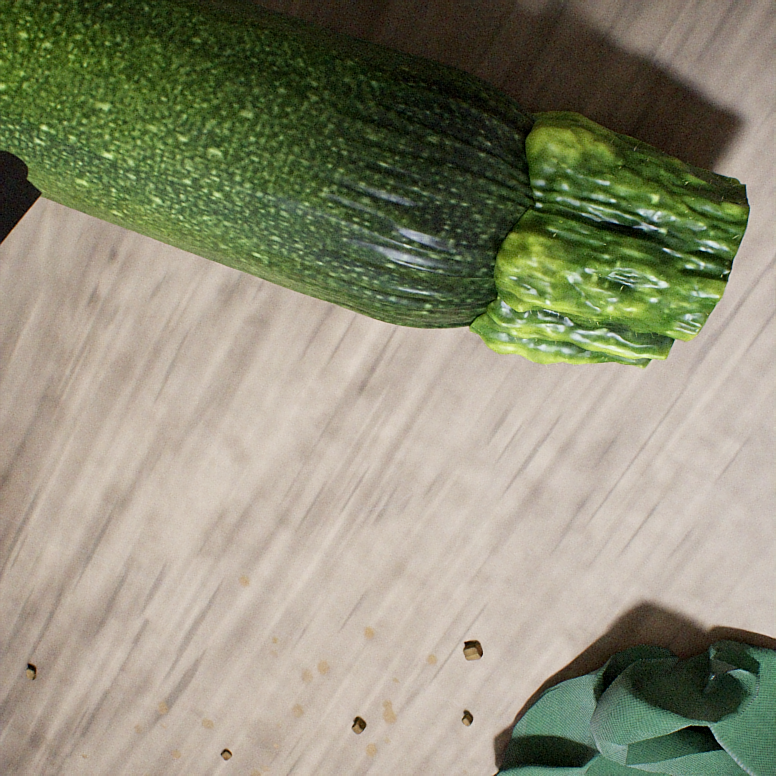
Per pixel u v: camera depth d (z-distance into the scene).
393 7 0.232
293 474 0.264
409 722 0.273
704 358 0.234
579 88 0.227
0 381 0.278
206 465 0.270
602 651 0.256
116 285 0.264
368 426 0.257
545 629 0.258
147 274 0.261
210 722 0.287
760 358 0.231
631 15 0.221
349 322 0.252
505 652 0.262
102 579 0.285
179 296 0.261
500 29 0.228
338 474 0.262
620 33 0.223
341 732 0.279
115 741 0.297
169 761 0.294
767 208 0.224
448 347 0.248
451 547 0.259
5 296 0.272
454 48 0.231
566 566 0.253
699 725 0.237
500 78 0.231
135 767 0.298
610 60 0.224
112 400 0.272
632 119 0.226
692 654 0.251
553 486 0.249
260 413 0.263
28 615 0.294
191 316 0.261
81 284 0.266
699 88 0.221
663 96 0.223
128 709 0.293
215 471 0.269
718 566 0.244
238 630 0.279
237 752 0.288
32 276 0.269
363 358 0.253
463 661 0.266
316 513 0.265
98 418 0.274
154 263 0.260
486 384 0.247
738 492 0.239
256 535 0.271
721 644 0.245
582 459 0.246
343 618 0.271
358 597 0.268
